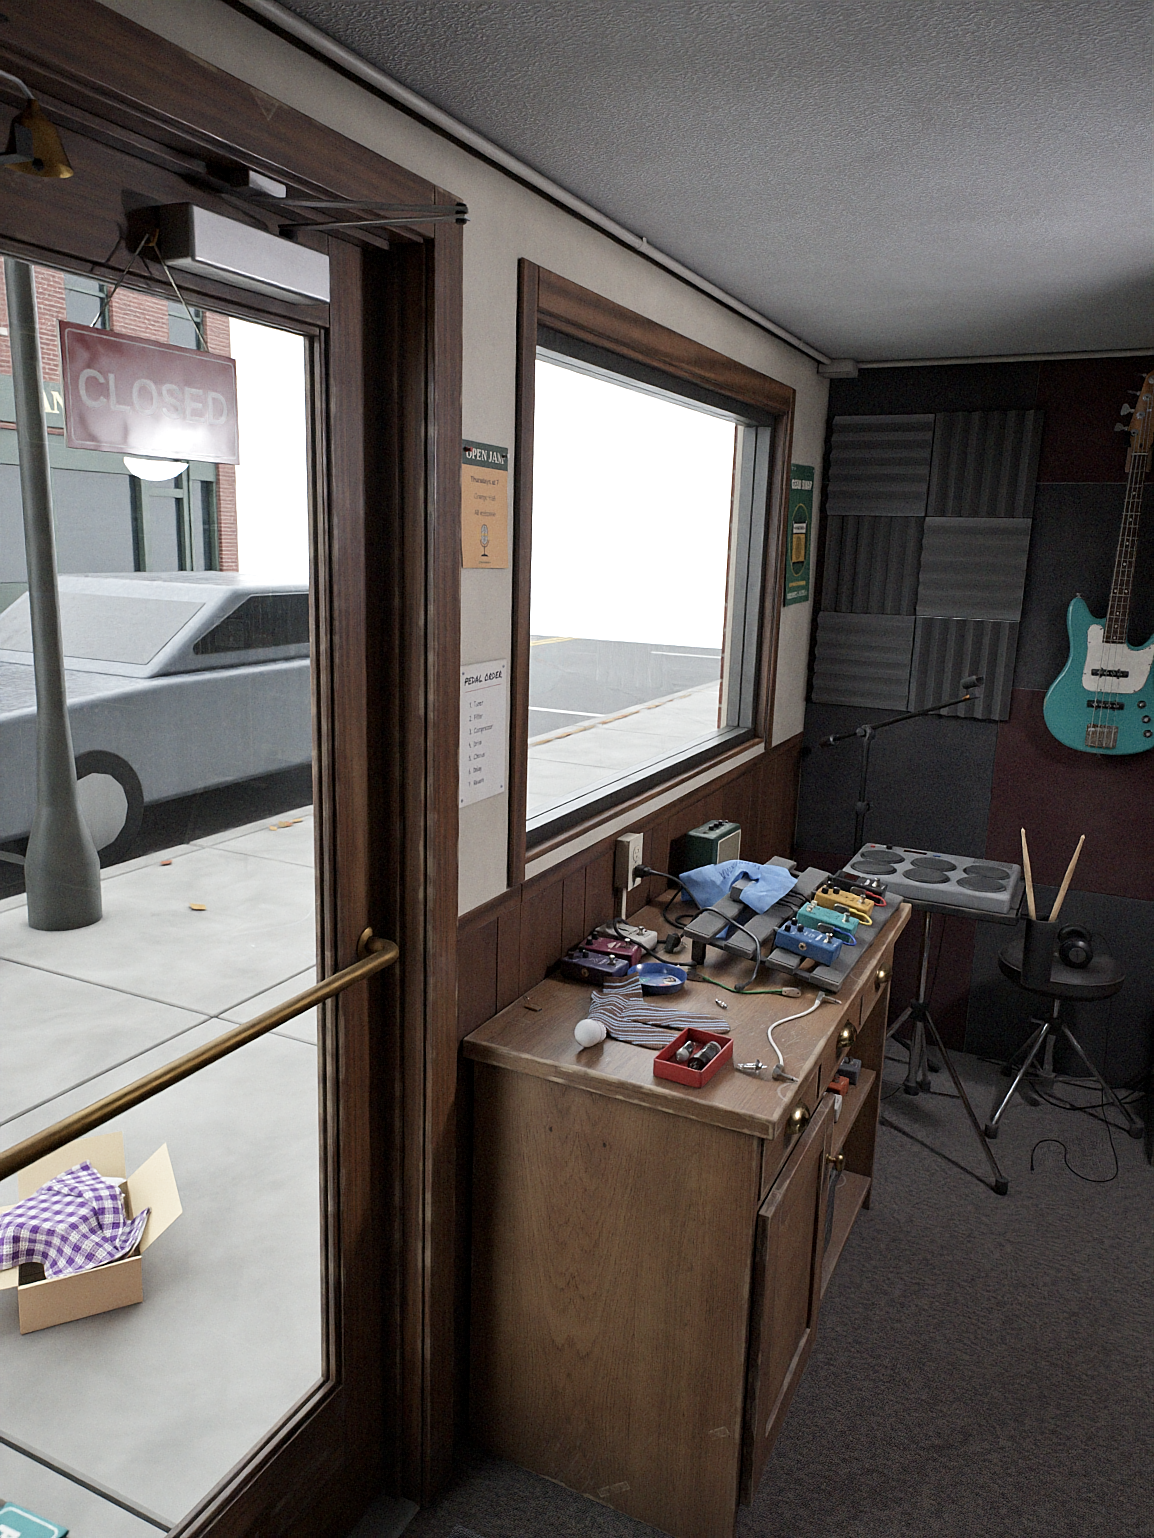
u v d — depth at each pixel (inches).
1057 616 130.86
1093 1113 130.44
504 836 75.93
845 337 117.41
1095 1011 136.50
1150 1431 84.21
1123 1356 91.72
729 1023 77.33
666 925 96.43
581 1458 76.18
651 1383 72.56
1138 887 132.00
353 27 48.85
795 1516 75.69
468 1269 78.66
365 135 54.89
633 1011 77.92
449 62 52.03
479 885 73.61
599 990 82.21
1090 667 126.13
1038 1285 99.90
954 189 68.21
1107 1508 77.44
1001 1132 125.41
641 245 80.68
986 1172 117.34
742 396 109.44
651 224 77.34
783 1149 71.90
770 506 125.27
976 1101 132.15
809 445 133.12
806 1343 83.27
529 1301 75.92
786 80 52.87
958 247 81.25
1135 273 87.84
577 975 83.62
